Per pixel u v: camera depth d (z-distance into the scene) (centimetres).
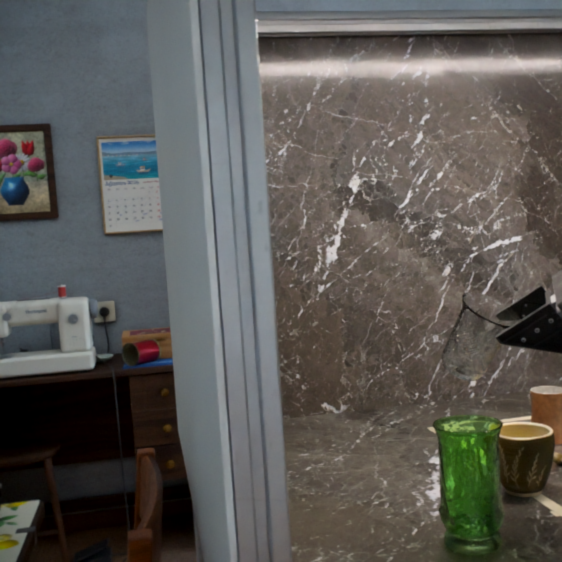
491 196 166.1
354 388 162.7
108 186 320.8
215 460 62.8
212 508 71.1
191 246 71.3
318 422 155.5
